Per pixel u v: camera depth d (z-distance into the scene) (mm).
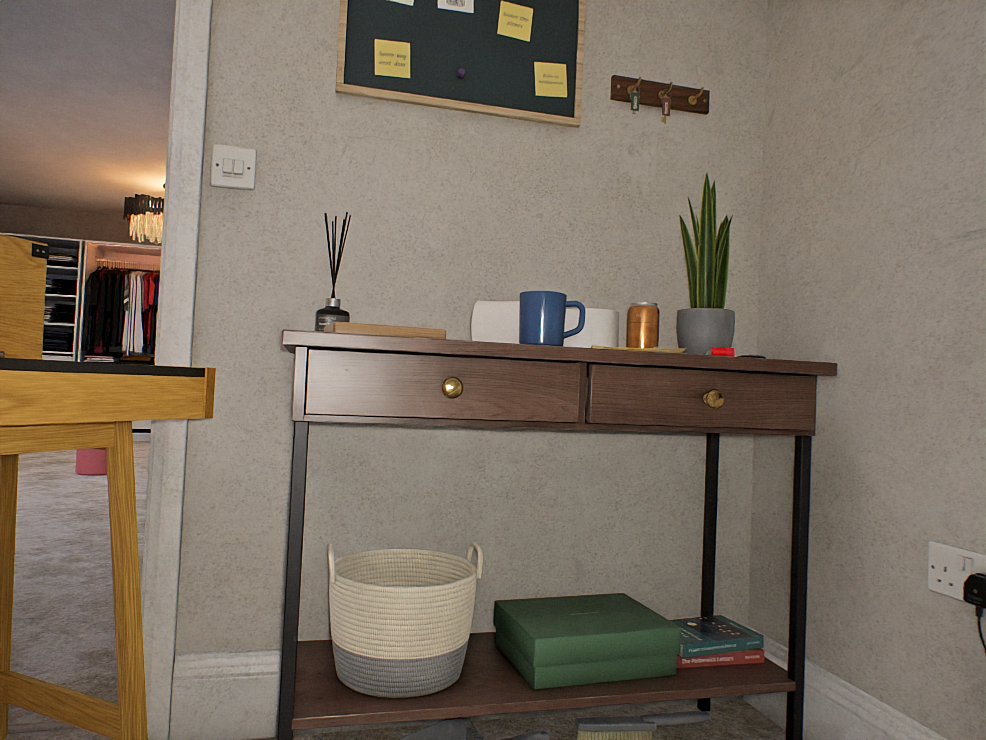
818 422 1483
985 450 1114
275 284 1423
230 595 1390
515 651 1298
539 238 1568
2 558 1294
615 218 1615
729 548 1674
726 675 1306
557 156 1582
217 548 1386
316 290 1443
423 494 1491
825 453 1458
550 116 1561
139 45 3547
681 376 1219
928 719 1189
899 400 1281
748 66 1713
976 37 1166
